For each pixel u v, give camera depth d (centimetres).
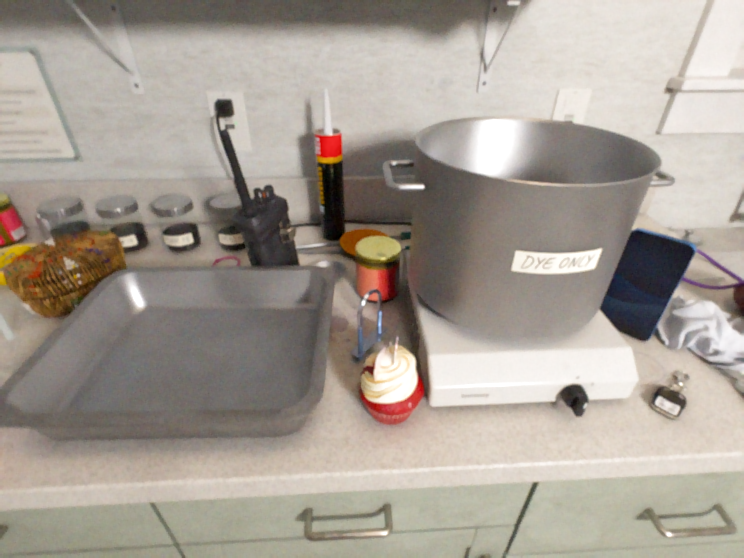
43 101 76.6
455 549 61.4
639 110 84.2
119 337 58.5
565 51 77.2
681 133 85.7
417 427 46.7
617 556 64.8
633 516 57.1
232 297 63.9
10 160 82.9
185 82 76.6
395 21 72.9
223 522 51.7
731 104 82.9
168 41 72.7
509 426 46.9
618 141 49.6
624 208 38.9
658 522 54.2
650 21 75.1
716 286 65.5
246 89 77.9
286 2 70.4
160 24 71.2
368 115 81.8
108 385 51.1
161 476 41.8
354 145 85.1
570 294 43.2
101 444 44.8
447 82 79.1
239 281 62.9
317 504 50.4
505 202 38.1
